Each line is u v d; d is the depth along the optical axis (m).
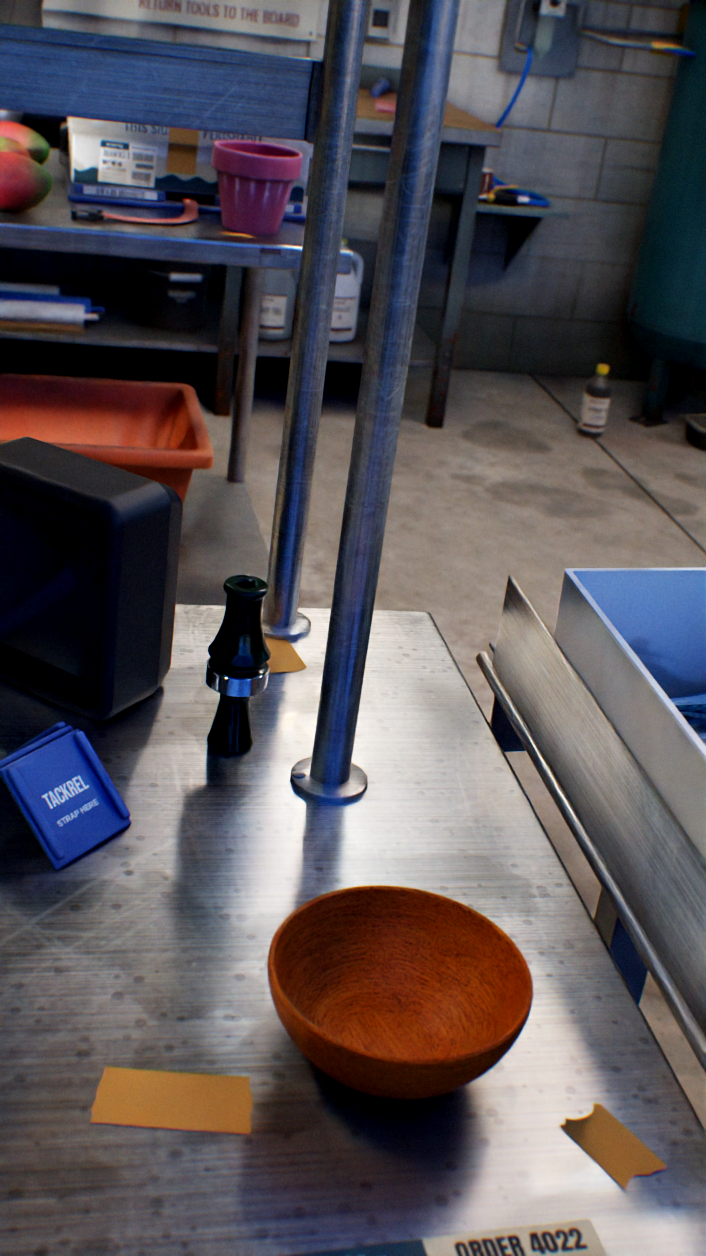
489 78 4.605
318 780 0.873
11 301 4.104
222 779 0.872
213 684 0.878
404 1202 0.600
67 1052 0.653
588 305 5.009
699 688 0.959
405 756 0.922
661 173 4.486
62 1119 0.617
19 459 0.890
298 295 0.960
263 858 0.805
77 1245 0.561
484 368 5.038
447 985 0.696
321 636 1.061
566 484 4.087
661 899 0.752
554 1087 0.672
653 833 0.763
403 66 0.705
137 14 4.311
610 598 0.914
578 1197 0.614
